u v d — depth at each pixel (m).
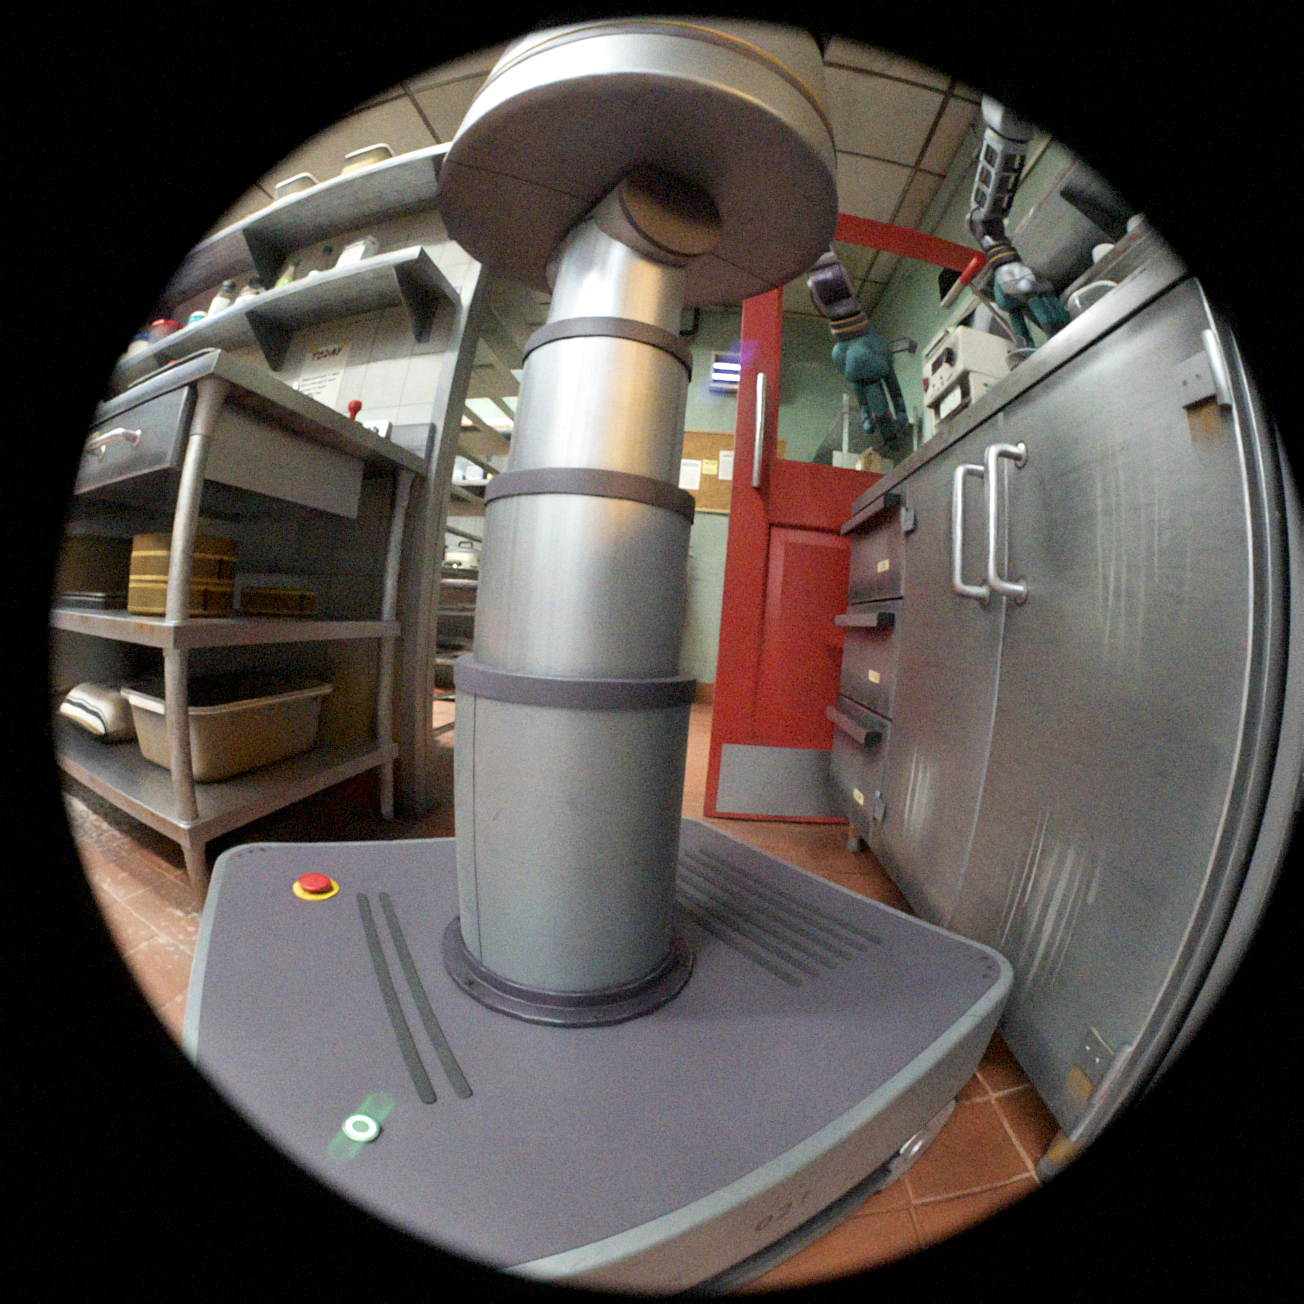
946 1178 0.353
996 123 0.541
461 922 0.377
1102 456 0.389
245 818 0.714
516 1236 0.137
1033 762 0.502
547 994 0.326
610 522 0.327
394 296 1.190
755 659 1.583
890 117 1.525
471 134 0.250
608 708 0.323
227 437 0.643
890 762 0.973
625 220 0.311
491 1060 0.266
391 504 1.212
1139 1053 0.236
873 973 0.399
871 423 1.080
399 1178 0.152
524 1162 0.189
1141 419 0.322
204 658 1.337
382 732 1.246
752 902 0.530
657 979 0.369
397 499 1.210
